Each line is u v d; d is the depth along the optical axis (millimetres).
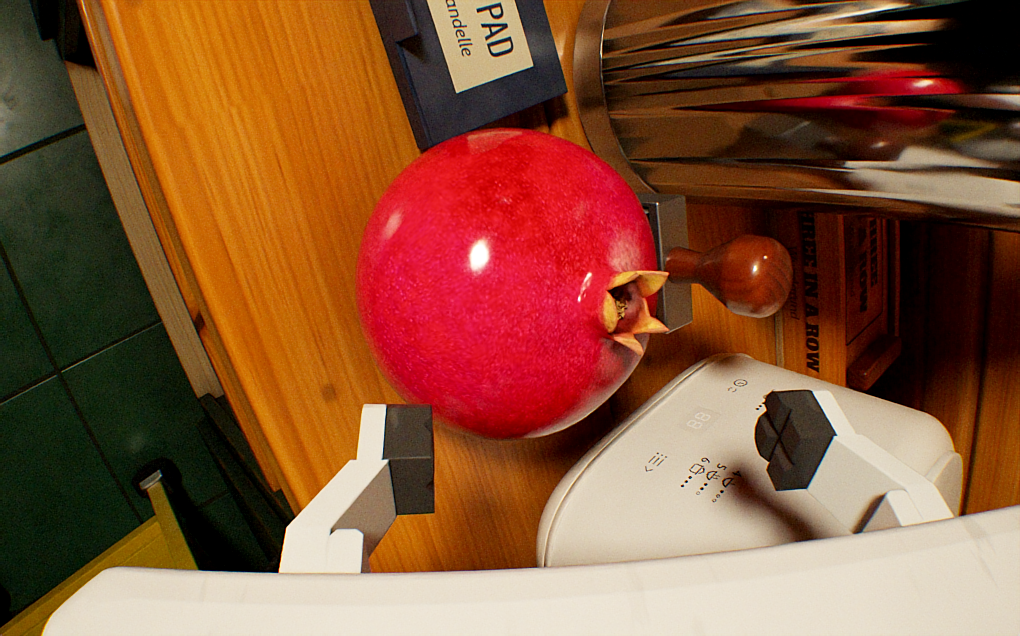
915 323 448
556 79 239
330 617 87
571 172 172
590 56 248
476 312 161
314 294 212
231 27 177
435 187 167
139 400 938
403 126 220
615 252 175
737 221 350
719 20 199
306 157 201
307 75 195
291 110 194
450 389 173
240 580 91
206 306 197
